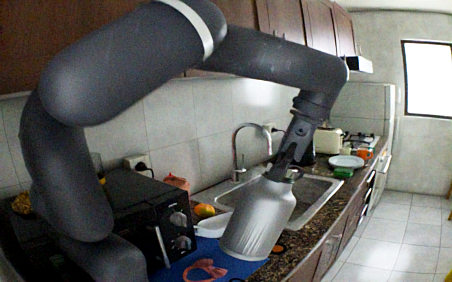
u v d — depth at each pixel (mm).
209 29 225
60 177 240
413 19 1941
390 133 2111
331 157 1476
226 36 305
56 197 243
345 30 1750
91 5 424
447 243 1278
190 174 1151
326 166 1416
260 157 1567
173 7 205
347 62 1582
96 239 278
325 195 1041
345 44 1734
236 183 1256
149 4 201
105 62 185
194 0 216
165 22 202
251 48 326
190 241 640
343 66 367
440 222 1633
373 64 2437
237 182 1260
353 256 1551
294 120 495
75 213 255
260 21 848
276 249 694
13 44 326
